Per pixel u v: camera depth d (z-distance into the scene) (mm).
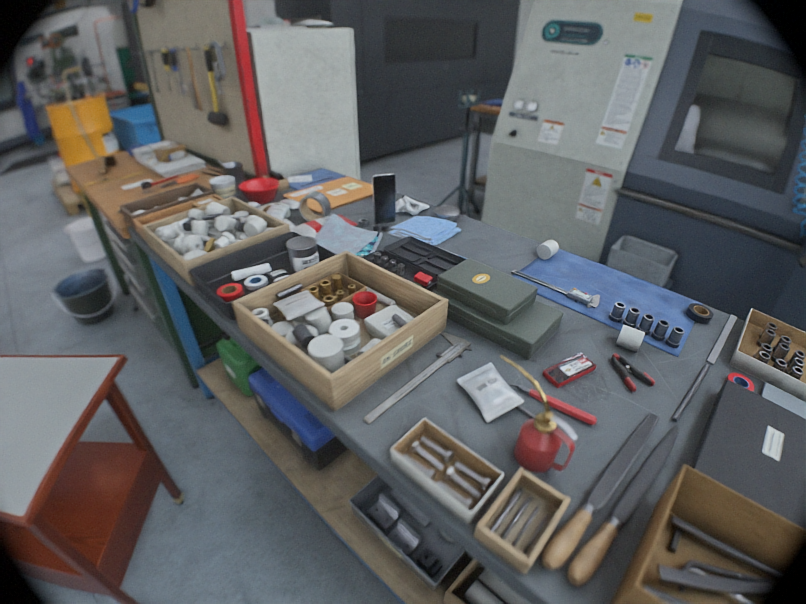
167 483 1303
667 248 2070
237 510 1398
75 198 3662
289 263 1115
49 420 843
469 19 4989
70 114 3316
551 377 751
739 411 636
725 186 1791
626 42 1975
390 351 750
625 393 731
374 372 739
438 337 862
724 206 1814
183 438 1644
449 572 1047
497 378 718
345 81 1748
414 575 1058
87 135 3486
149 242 1182
